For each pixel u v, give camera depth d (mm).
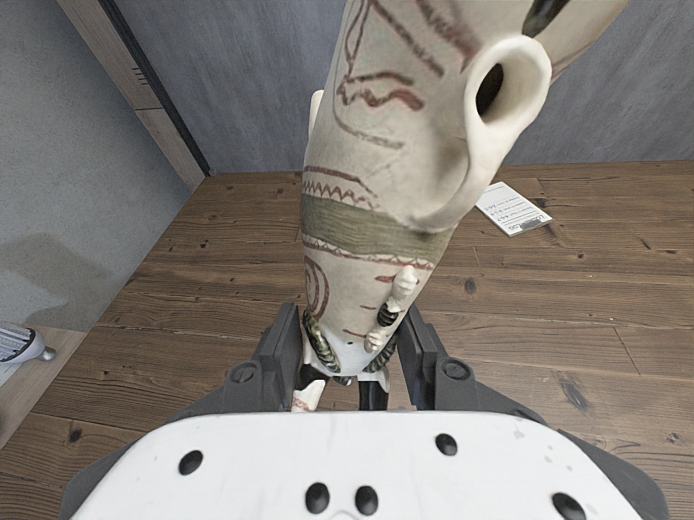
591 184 591
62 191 964
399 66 64
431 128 69
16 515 341
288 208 666
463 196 62
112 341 486
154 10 514
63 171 963
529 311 427
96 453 374
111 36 877
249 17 504
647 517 55
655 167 600
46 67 900
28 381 740
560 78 515
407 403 367
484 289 461
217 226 656
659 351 370
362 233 84
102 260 1112
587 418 333
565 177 615
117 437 384
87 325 1071
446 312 443
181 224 678
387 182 75
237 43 540
